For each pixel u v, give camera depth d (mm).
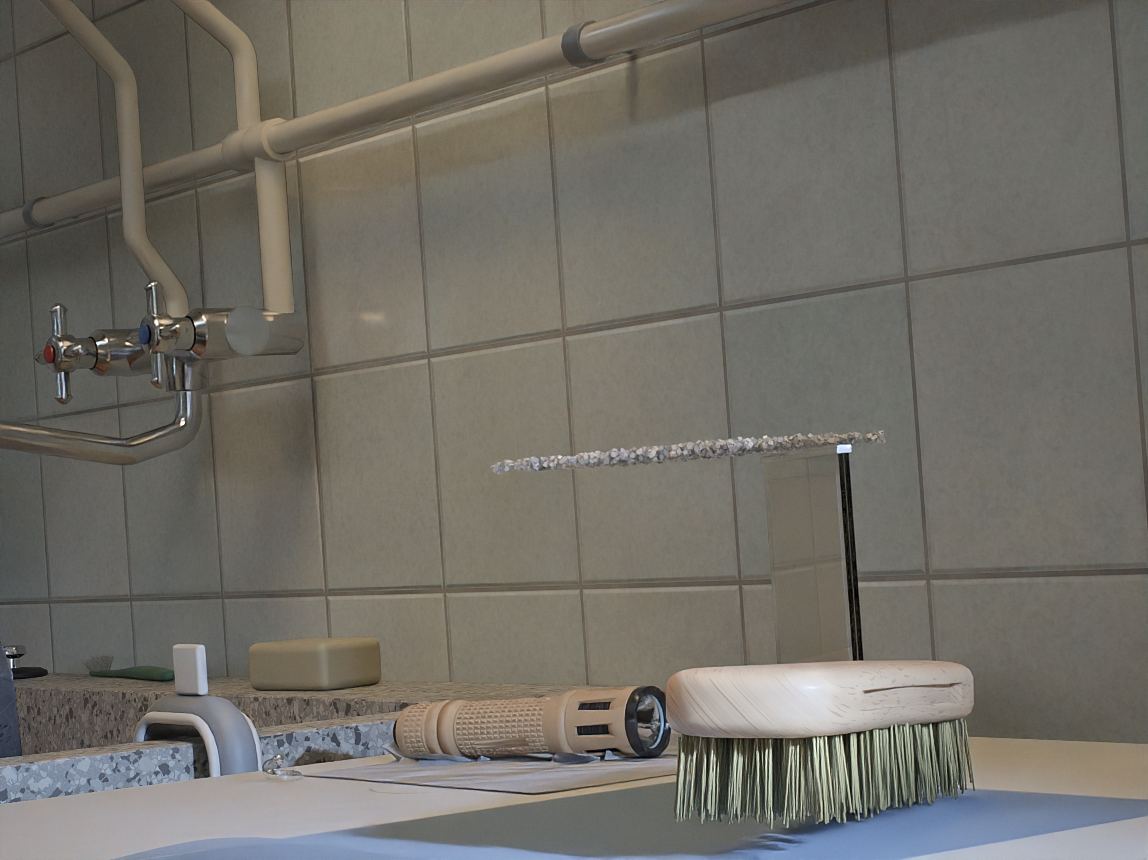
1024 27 1308
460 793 1127
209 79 1986
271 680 1761
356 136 1820
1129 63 1254
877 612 1412
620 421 1589
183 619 2054
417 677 1784
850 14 1410
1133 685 1268
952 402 1360
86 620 2194
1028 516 1320
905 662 936
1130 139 1256
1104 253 1272
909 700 905
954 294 1355
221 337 1800
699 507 1531
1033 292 1311
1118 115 1261
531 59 1571
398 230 1781
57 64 2196
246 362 1957
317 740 1414
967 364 1350
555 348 1640
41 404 2248
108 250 2133
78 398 2189
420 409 1768
